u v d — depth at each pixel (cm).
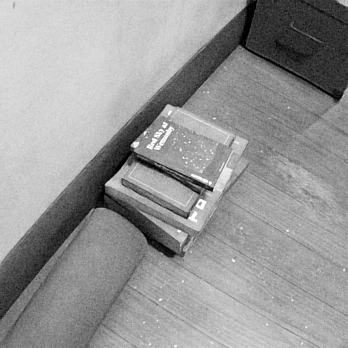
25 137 63.3
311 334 87.9
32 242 81.0
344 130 122.2
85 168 88.9
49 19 52.3
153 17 78.7
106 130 89.0
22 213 74.7
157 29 83.4
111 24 67.2
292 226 102.8
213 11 105.1
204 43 113.1
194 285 92.7
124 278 84.8
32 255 83.3
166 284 92.3
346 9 101.3
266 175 110.3
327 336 87.7
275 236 100.9
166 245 96.4
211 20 107.7
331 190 109.7
